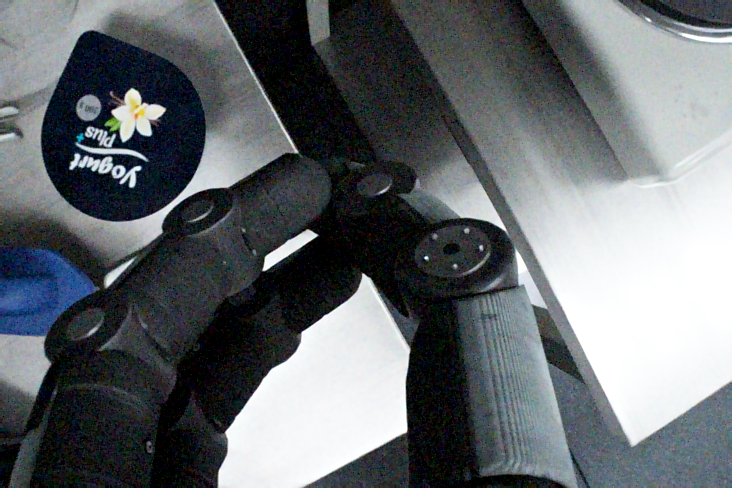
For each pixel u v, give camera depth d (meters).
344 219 0.166
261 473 0.424
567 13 0.359
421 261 0.134
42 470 0.100
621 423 0.424
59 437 0.105
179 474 0.134
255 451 0.424
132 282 0.140
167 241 0.148
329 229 0.178
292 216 0.162
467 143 0.431
